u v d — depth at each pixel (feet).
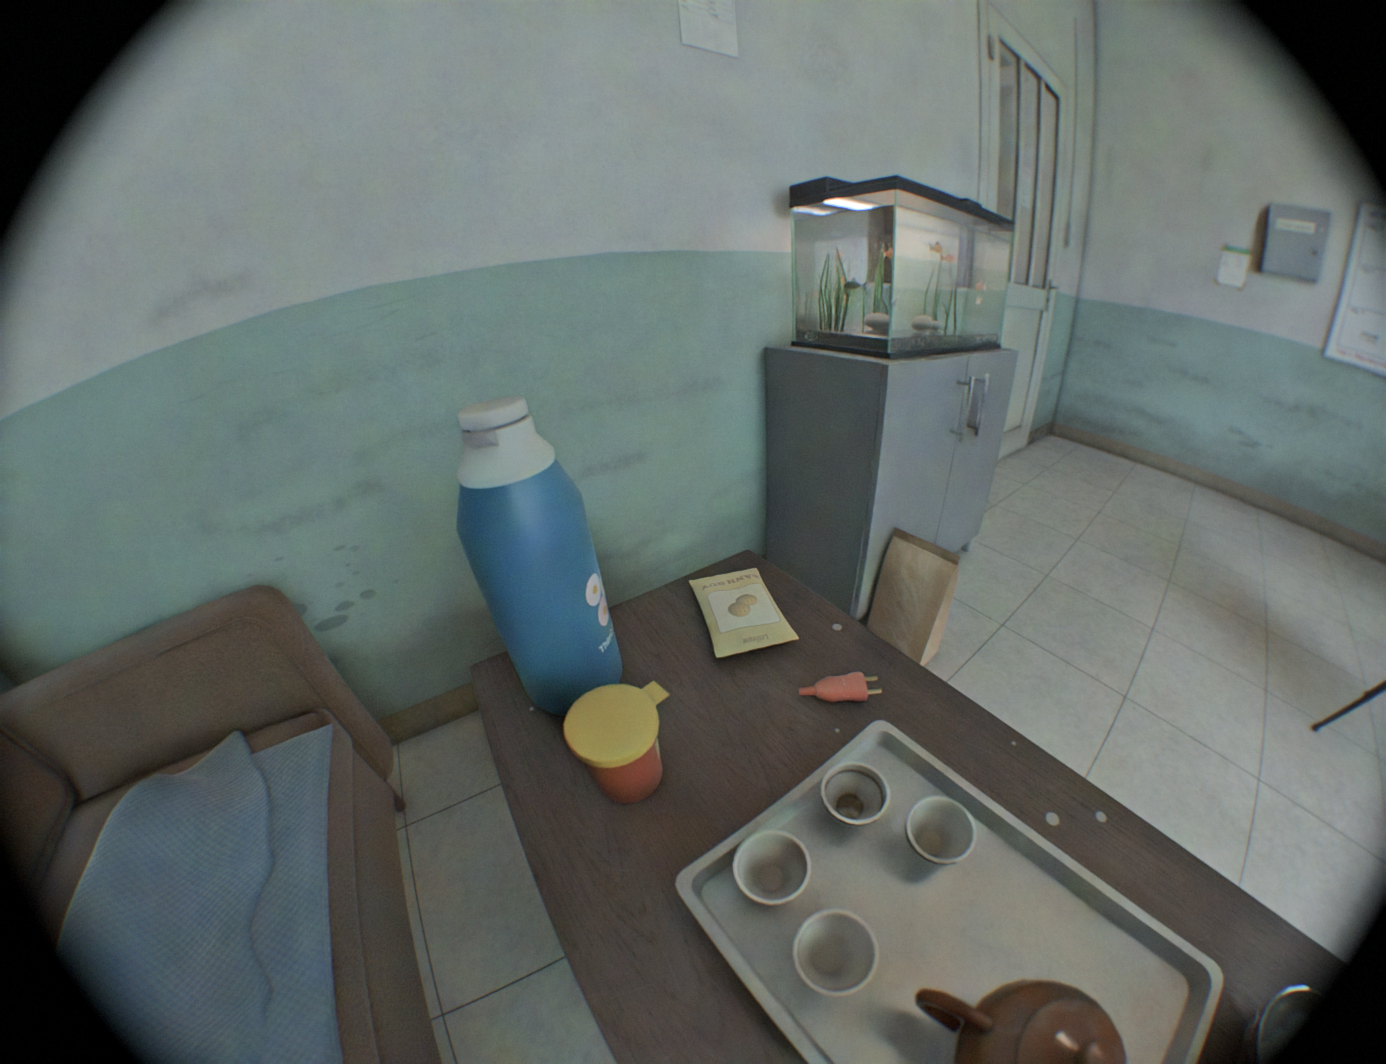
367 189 1.634
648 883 1.071
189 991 0.577
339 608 2.444
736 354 3.385
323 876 1.032
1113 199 5.643
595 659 1.533
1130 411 7.054
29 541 1.094
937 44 2.913
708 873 1.067
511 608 1.300
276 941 0.805
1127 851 0.905
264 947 0.778
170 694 1.317
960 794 1.165
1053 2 3.370
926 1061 0.613
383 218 1.750
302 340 1.775
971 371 3.221
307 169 1.417
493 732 1.544
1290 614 3.126
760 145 2.658
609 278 2.594
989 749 1.321
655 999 0.805
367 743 2.136
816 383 3.175
